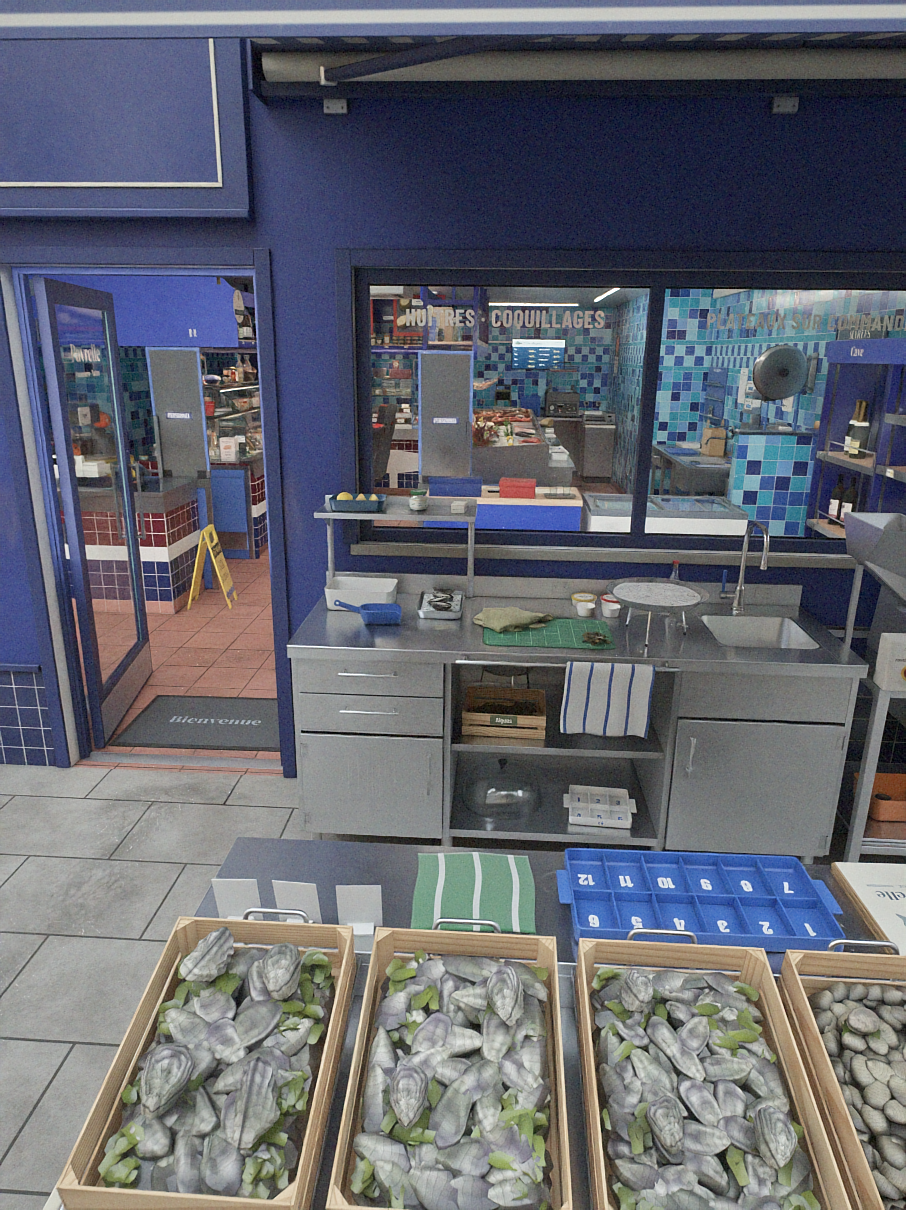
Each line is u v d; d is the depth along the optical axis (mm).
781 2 730
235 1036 1085
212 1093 1026
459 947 1224
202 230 2896
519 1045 1081
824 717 2653
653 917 1400
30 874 2863
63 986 2363
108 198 2823
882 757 3340
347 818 2860
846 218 2755
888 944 1227
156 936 2570
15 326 3089
